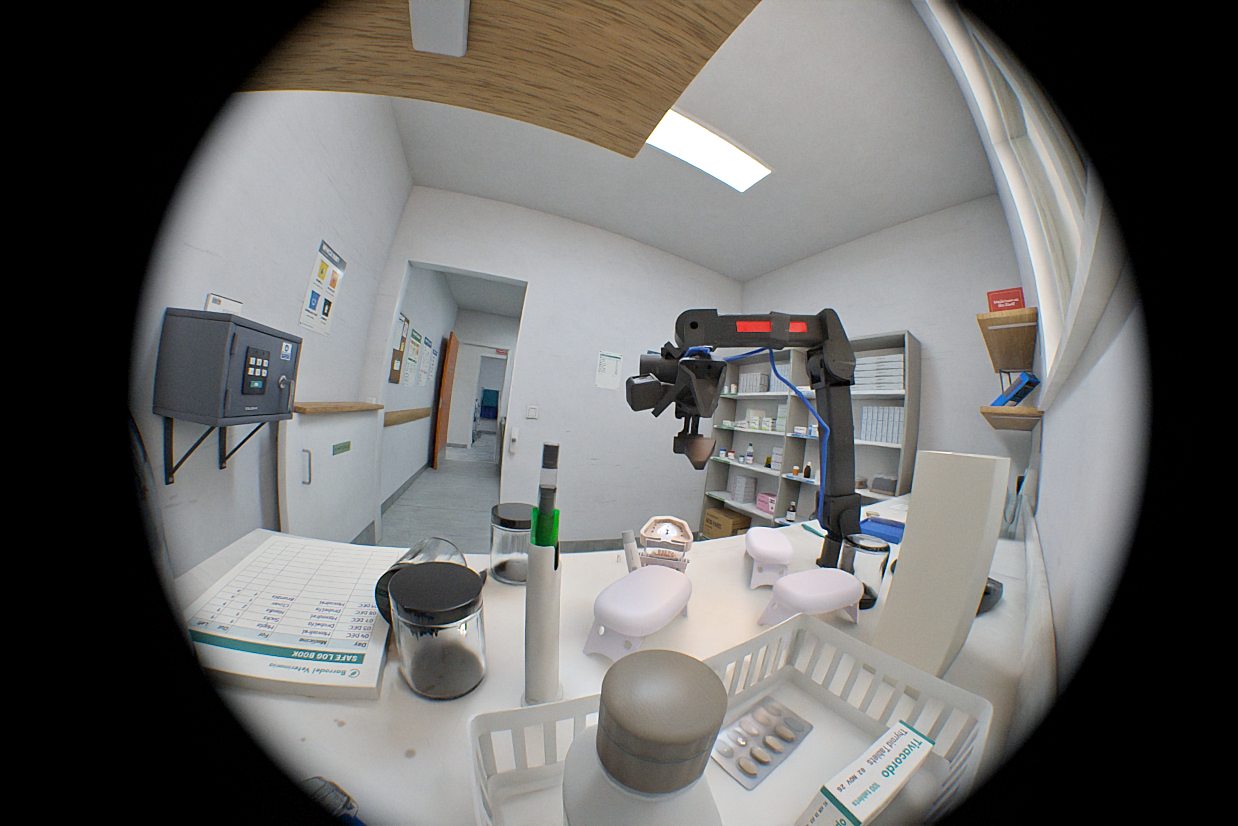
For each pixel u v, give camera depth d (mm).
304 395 1013
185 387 309
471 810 79
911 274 1524
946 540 182
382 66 58
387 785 73
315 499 949
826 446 453
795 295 2446
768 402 2611
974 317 1172
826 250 2153
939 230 1318
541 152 1520
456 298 4375
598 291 2396
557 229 2229
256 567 174
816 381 503
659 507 2668
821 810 72
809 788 102
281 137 454
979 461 169
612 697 53
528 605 175
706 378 383
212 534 430
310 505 906
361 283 1406
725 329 477
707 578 432
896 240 1603
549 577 177
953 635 150
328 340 1170
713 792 110
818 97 919
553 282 2234
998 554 413
